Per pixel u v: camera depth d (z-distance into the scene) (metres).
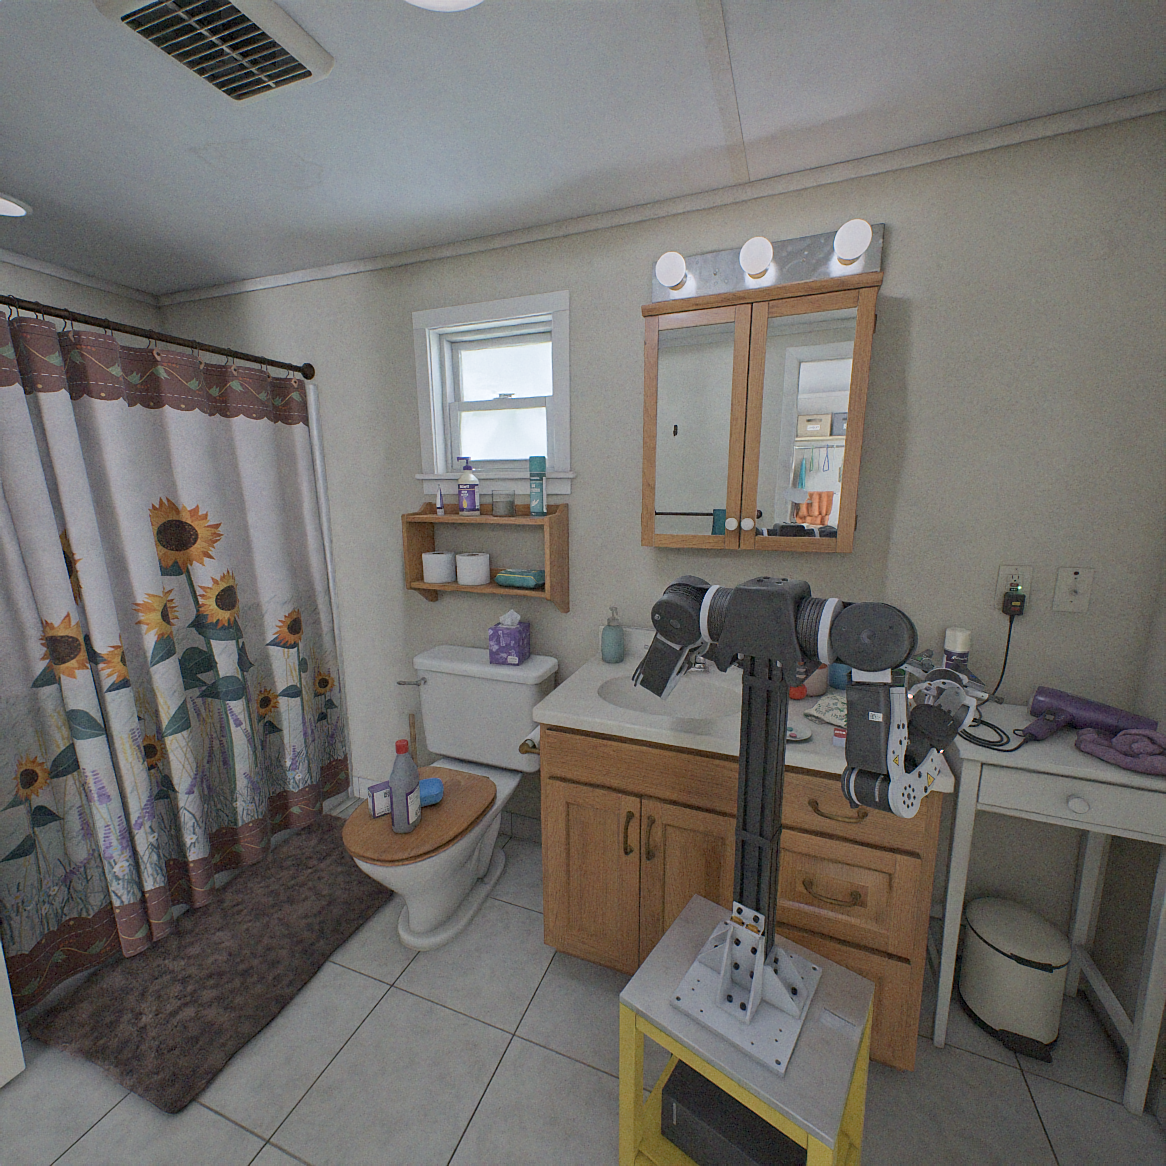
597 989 1.568
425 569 1.997
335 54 1.079
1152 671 1.369
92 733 1.512
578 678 1.669
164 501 1.750
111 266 2.117
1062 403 1.373
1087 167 1.290
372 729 2.429
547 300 1.786
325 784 2.388
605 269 1.715
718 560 1.743
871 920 1.226
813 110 1.247
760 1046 0.928
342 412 2.184
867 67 1.126
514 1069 1.364
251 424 1.954
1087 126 1.273
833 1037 0.954
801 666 0.849
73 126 1.309
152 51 1.083
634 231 1.665
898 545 1.553
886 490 1.540
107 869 1.573
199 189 1.564
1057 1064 1.387
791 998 0.998
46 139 1.360
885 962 1.224
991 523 1.467
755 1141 1.003
